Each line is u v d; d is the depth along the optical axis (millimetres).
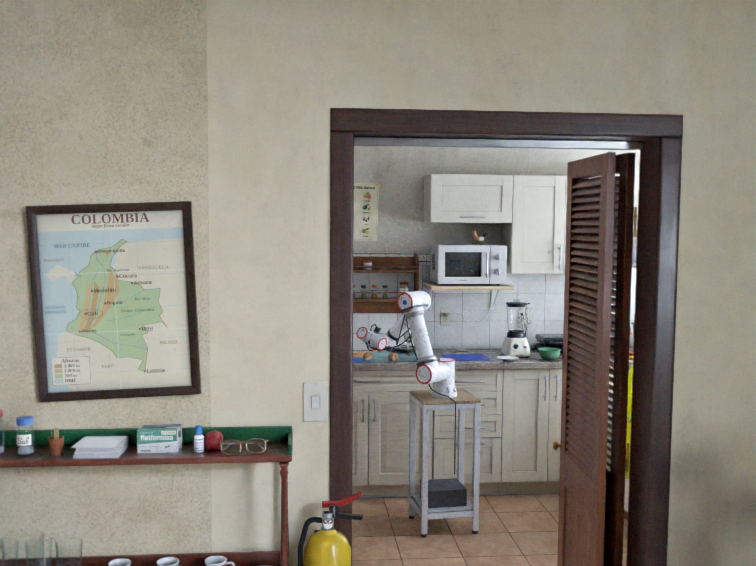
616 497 2663
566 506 3033
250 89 2296
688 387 2487
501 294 5927
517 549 4589
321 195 2339
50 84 2247
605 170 2584
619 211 2632
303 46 2300
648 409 2503
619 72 2388
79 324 2294
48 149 2260
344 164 2330
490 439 5415
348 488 2408
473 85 2352
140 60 2263
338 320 2365
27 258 2279
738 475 2525
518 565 4374
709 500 2523
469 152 5833
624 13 2375
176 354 2326
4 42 2227
